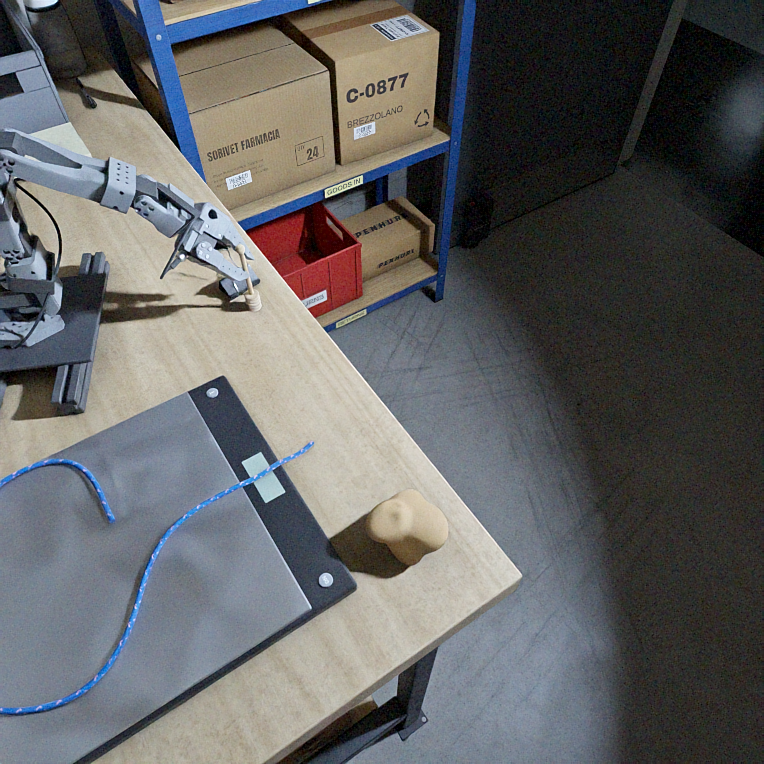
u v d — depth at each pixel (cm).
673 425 180.8
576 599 150.2
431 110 157.3
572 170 236.9
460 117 159.7
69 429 74.2
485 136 197.2
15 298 74.9
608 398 186.9
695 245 229.3
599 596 150.7
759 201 245.0
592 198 247.0
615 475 170.9
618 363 195.2
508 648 143.5
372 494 68.6
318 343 82.3
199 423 71.8
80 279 84.9
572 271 221.2
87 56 132.3
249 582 60.4
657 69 232.4
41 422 74.8
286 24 149.3
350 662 58.0
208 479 67.4
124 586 60.3
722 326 204.5
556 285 216.9
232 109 127.9
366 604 61.3
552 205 244.5
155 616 58.5
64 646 56.9
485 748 131.3
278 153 141.2
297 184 150.3
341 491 68.9
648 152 266.4
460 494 167.6
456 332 203.7
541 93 198.2
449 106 180.1
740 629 145.8
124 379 78.8
